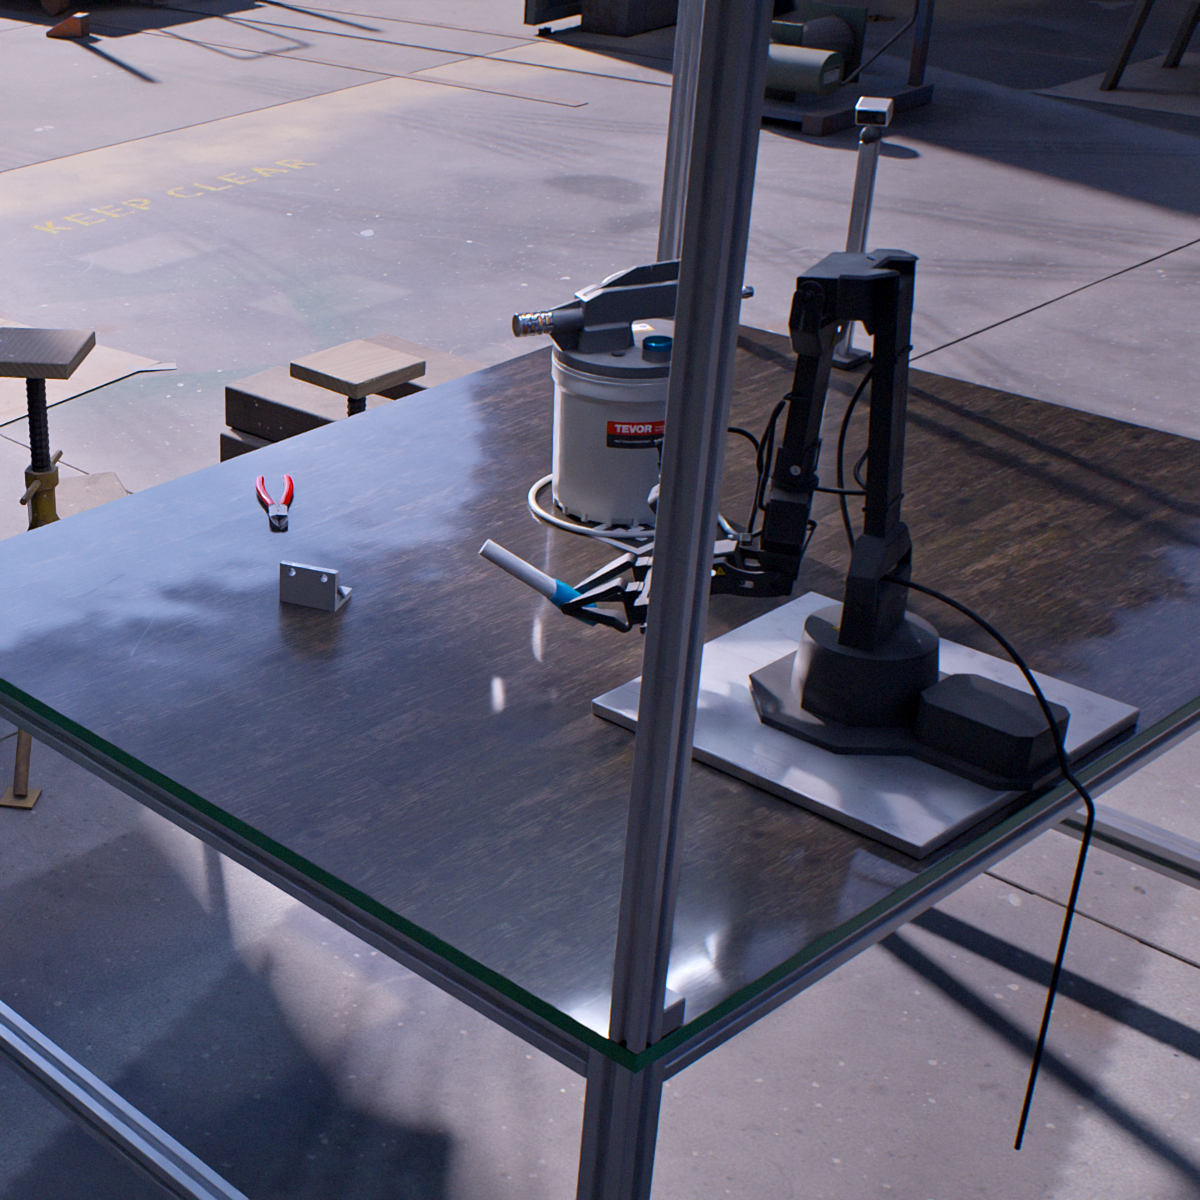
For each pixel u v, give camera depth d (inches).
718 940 66.37
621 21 345.35
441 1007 112.71
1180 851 106.42
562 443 95.89
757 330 119.09
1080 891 118.49
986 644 83.12
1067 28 329.53
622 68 324.54
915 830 70.25
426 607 89.49
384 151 286.40
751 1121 102.80
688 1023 62.76
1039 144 266.85
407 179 271.94
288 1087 107.49
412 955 69.77
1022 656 82.03
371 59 343.63
